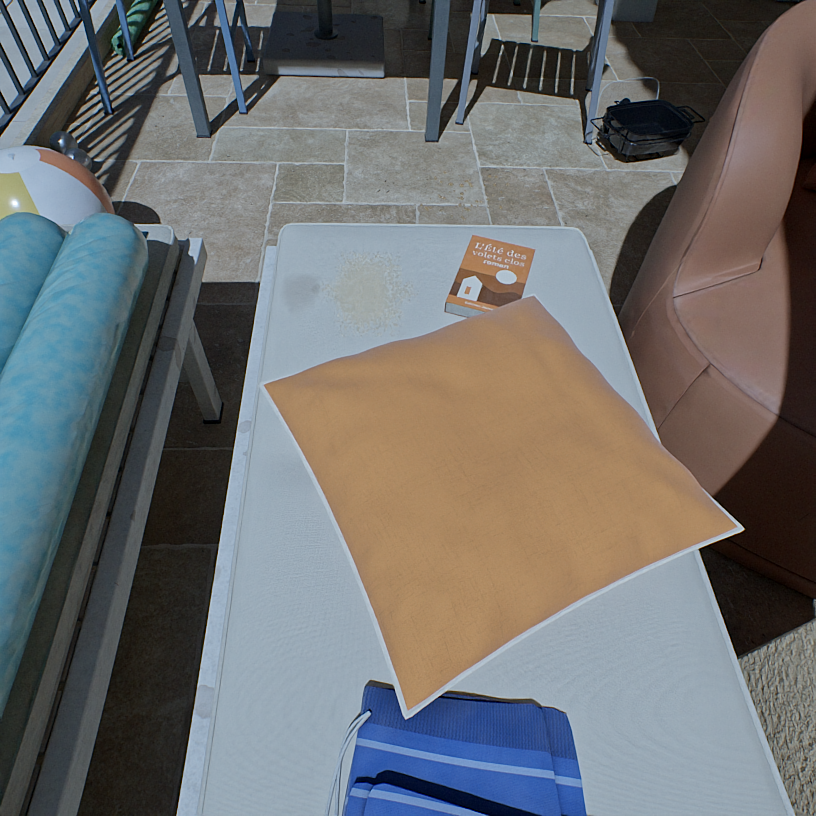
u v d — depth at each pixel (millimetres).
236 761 551
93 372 717
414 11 2558
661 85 2237
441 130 1953
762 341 868
